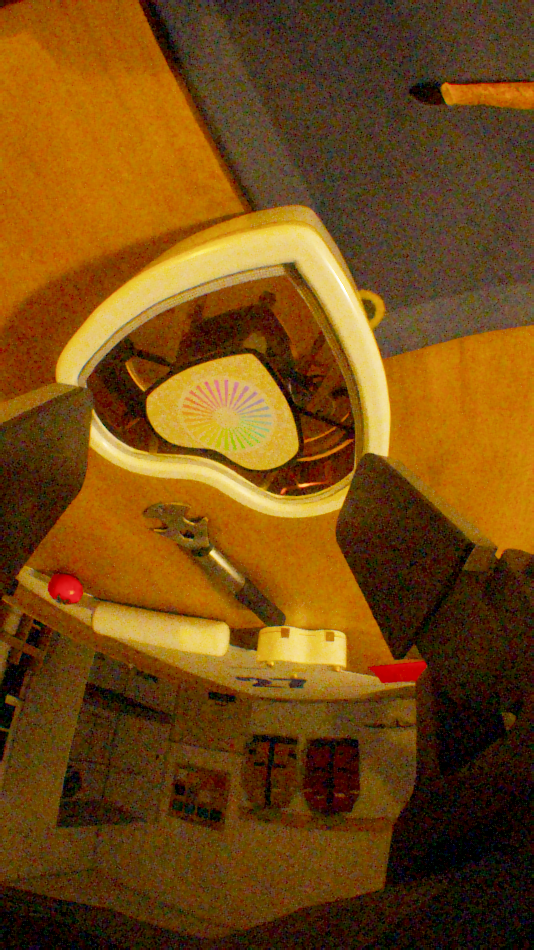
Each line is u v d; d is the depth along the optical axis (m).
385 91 0.082
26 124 0.091
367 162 0.108
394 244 0.133
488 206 0.110
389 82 0.079
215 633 0.496
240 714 2.829
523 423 0.196
